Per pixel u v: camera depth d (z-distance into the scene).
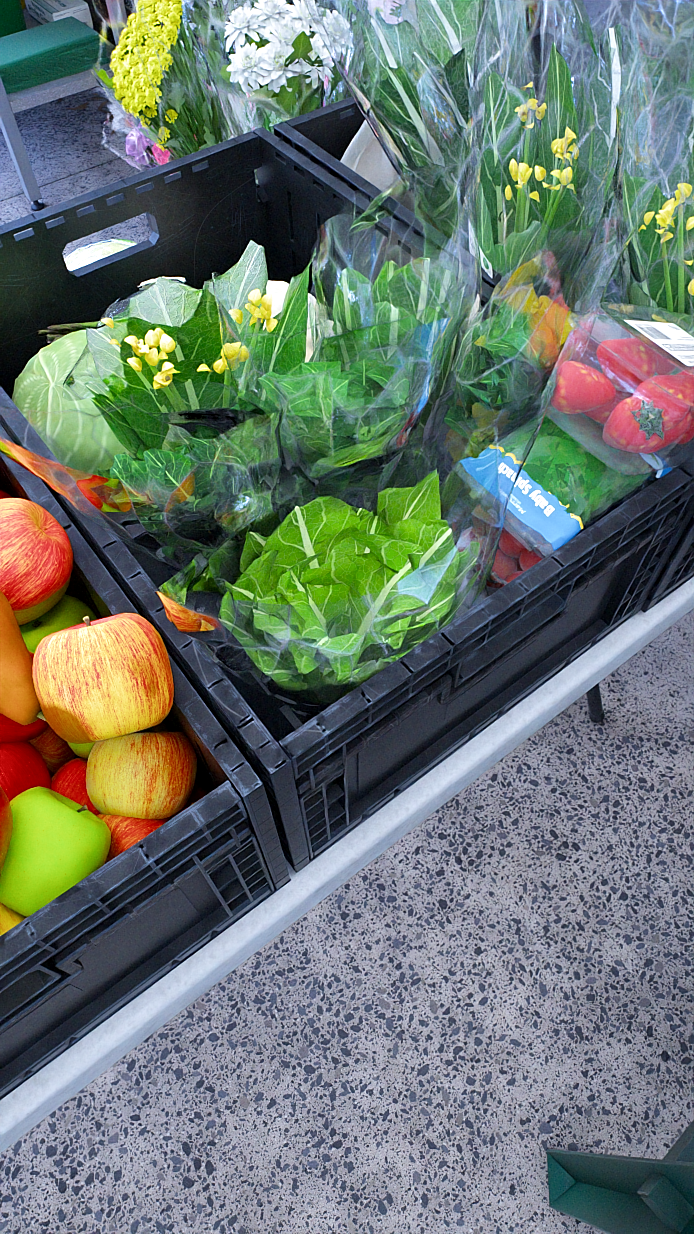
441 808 1.383
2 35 2.296
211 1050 1.182
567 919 1.280
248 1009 1.212
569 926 1.274
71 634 0.398
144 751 0.477
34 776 0.504
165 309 0.506
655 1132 1.122
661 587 0.683
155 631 0.426
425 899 1.299
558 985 1.227
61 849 0.423
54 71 2.228
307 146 0.771
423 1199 1.082
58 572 0.469
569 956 1.250
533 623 0.545
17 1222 1.072
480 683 0.580
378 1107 1.141
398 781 0.603
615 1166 0.869
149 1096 1.150
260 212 0.844
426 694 0.501
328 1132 1.125
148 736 0.485
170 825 0.404
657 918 1.280
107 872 0.391
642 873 1.319
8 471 0.563
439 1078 1.160
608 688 1.509
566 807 1.382
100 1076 1.164
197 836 0.413
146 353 0.471
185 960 0.564
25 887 0.415
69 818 0.431
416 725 0.553
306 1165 1.104
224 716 0.451
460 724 0.628
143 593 0.483
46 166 2.555
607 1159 0.880
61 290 0.763
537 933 1.269
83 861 0.430
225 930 0.575
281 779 0.434
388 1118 1.134
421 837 1.355
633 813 1.375
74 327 0.780
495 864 1.329
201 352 0.556
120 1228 1.067
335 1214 1.074
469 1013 1.207
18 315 0.753
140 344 0.483
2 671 0.413
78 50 2.225
